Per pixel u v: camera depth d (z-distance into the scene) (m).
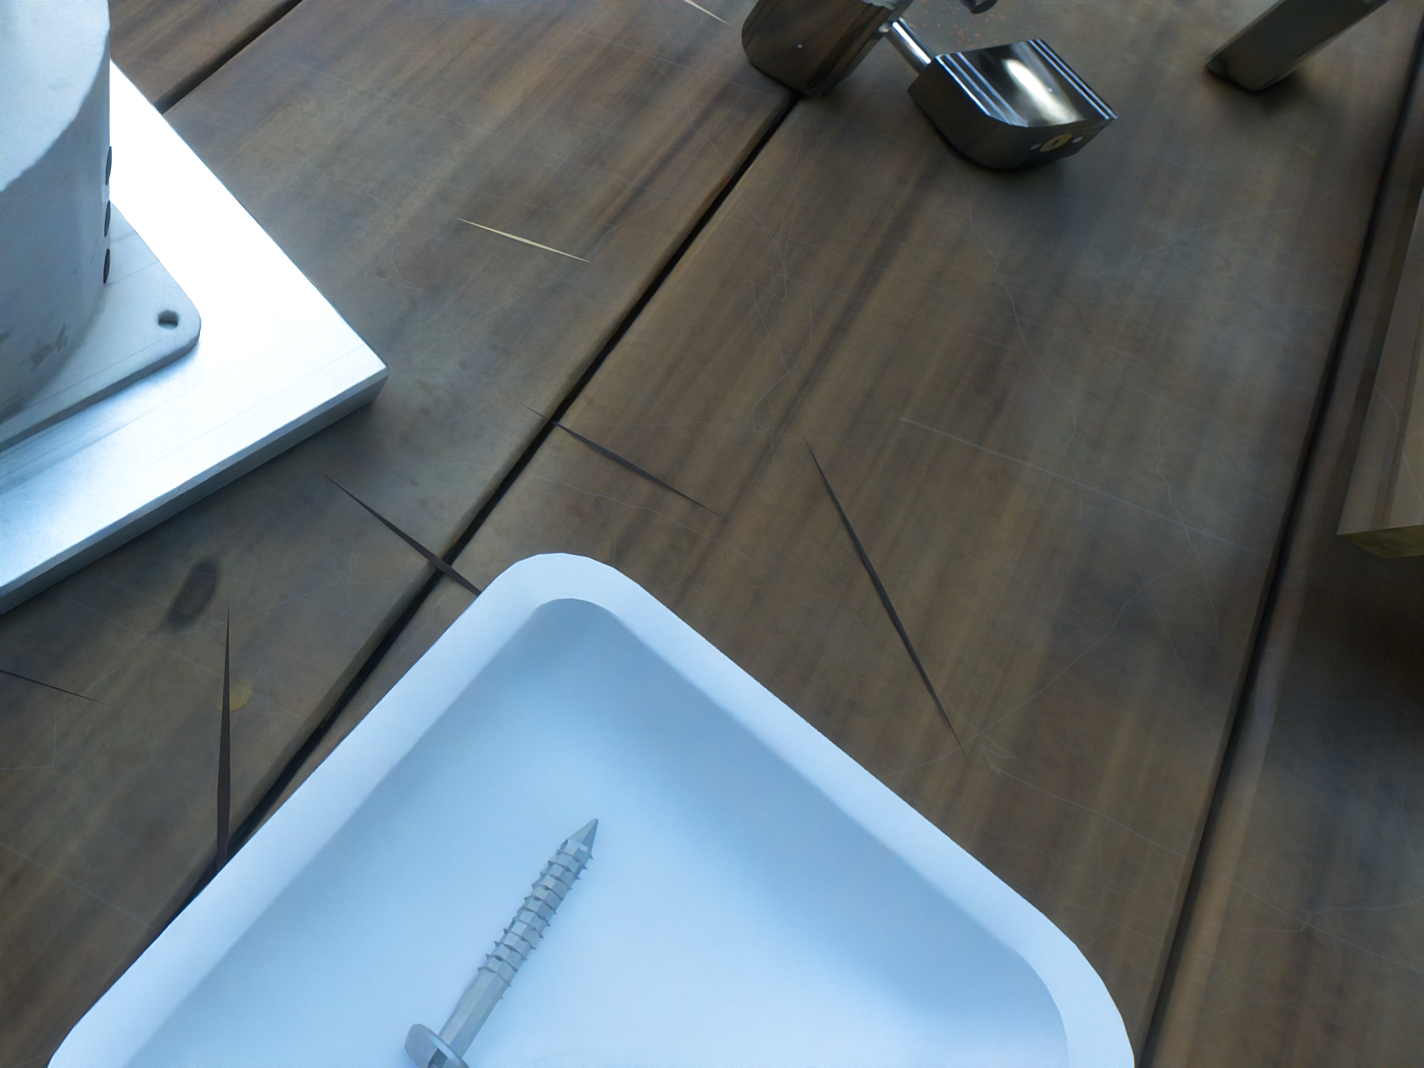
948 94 0.267
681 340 0.238
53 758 0.187
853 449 0.221
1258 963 0.166
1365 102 0.278
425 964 0.165
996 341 0.236
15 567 0.193
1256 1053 0.159
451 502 0.215
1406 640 0.195
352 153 0.274
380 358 0.220
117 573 0.208
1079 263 0.249
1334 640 0.195
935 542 0.208
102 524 0.198
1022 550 0.207
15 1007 0.166
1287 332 0.236
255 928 0.151
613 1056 0.157
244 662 0.197
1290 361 0.232
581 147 0.274
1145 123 0.275
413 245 0.256
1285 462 0.217
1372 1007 0.162
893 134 0.275
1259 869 0.174
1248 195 0.260
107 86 0.179
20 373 0.196
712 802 0.173
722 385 0.231
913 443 0.222
